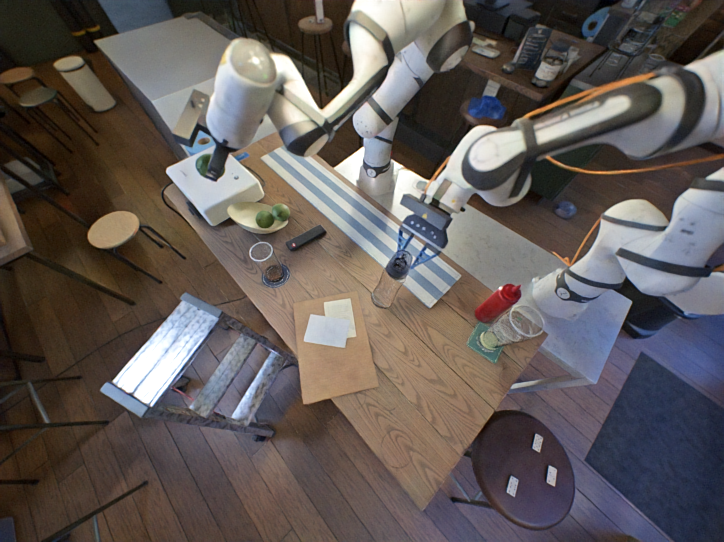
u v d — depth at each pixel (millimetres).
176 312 1050
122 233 1606
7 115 2916
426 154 2671
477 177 450
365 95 507
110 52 1536
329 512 1337
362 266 875
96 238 1587
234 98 422
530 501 776
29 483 1347
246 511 1336
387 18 455
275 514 1331
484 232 1055
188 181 919
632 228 609
